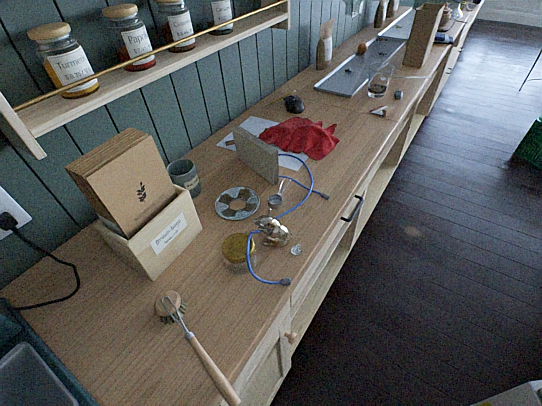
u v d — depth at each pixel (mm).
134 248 503
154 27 648
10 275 584
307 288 1111
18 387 422
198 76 815
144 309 541
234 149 893
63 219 636
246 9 867
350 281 1551
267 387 954
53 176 586
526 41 4086
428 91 2359
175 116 795
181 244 619
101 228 515
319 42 1222
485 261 1600
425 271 1573
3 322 452
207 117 903
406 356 1281
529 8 4527
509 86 3088
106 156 447
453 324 1369
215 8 689
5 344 471
